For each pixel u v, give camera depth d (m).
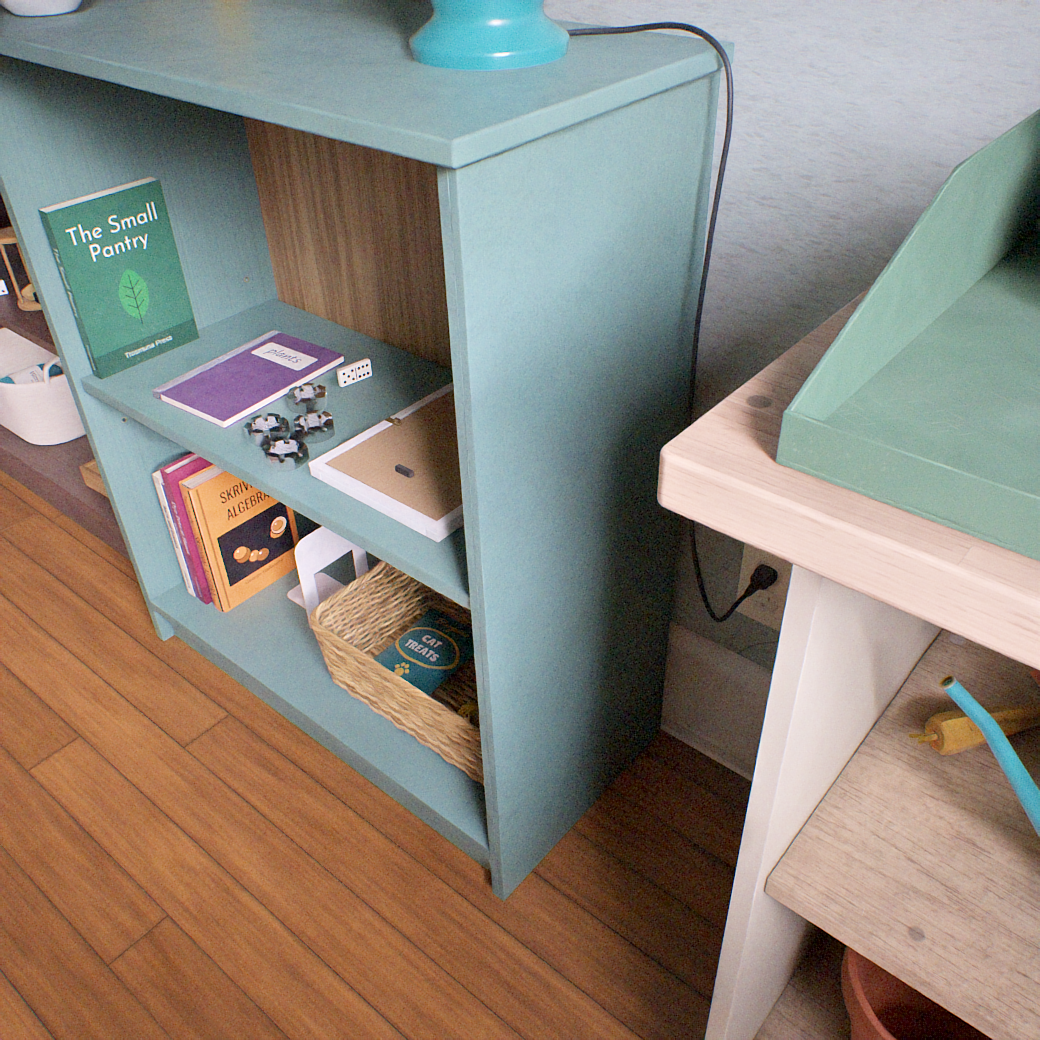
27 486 1.944
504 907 1.193
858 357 0.473
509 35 0.785
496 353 0.769
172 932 1.178
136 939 1.172
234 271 1.424
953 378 0.499
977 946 0.664
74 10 1.051
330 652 1.307
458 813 1.198
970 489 0.389
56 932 1.182
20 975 1.140
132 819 1.310
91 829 1.299
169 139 1.271
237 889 1.222
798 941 0.958
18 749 1.412
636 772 1.351
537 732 1.091
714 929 1.164
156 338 1.333
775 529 0.432
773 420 0.476
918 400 0.482
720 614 1.258
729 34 0.884
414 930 1.172
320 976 1.129
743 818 1.287
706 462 0.448
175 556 1.538
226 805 1.324
